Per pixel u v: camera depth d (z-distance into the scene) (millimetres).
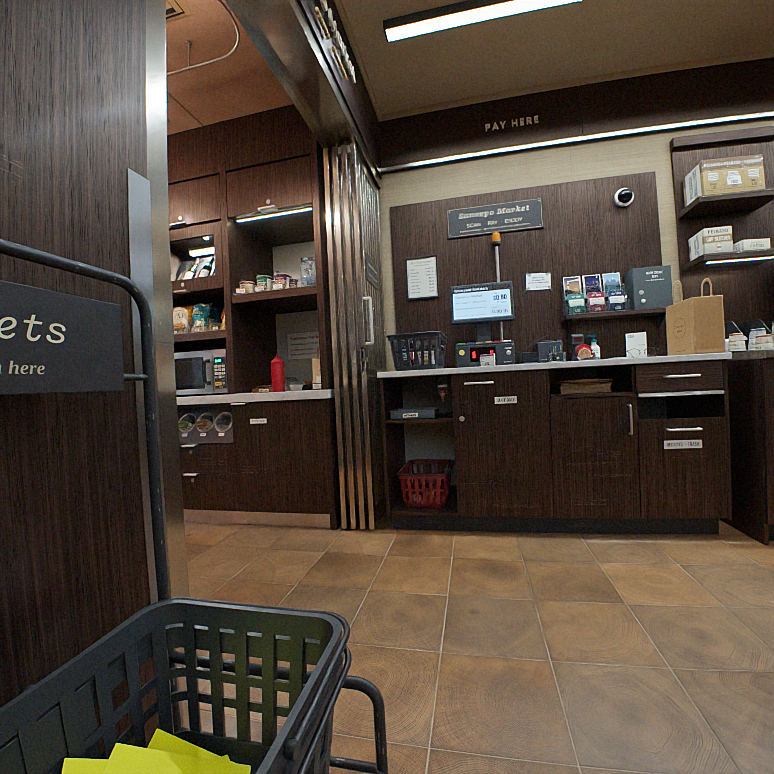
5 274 442
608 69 2285
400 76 2298
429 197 2599
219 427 2355
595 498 1872
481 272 2520
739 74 2163
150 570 627
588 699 928
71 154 526
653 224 2294
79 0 534
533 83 2393
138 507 615
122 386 514
